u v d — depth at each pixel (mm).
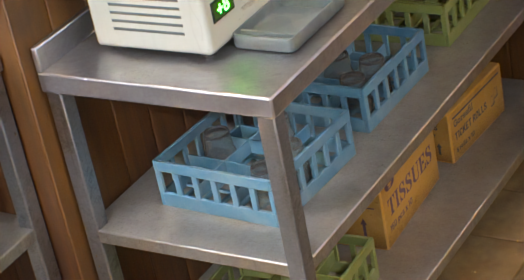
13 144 2689
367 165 2829
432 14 3371
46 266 2810
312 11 2651
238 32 2586
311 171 2847
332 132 2788
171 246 2710
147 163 2981
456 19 3224
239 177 2678
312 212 2716
